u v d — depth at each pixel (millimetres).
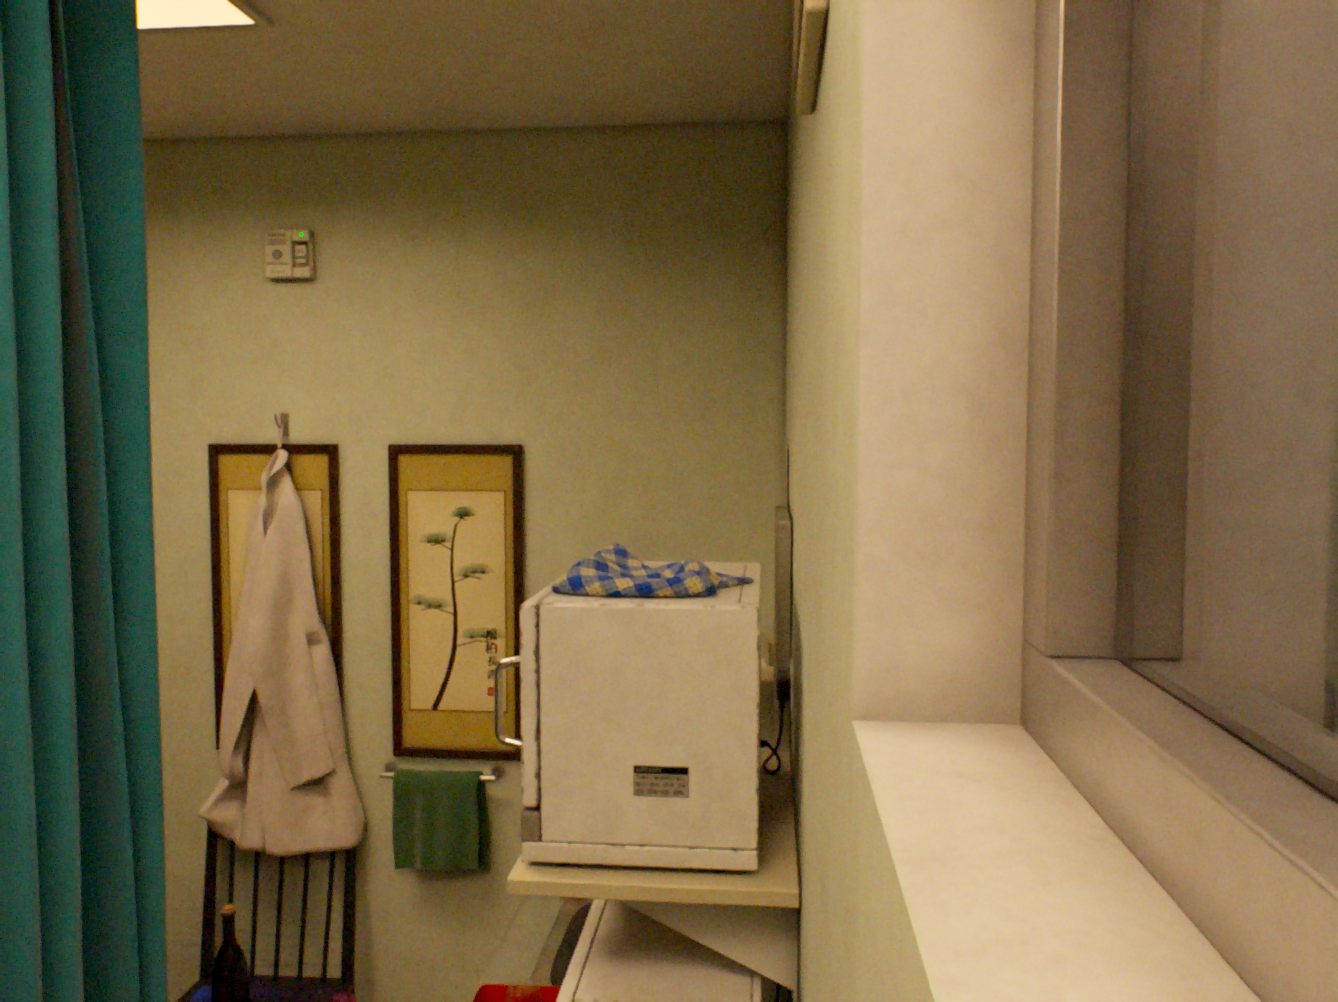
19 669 950
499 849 2623
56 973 1021
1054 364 466
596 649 1252
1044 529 477
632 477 2532
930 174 510
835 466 670
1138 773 355
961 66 505
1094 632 472
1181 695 406
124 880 1122
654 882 1243
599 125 2482
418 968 2665
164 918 1165
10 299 932
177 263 2615
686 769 1250
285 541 2553
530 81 2171
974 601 520
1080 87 458
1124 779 369
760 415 2492
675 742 1250
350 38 1934
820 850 823
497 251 2532
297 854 2679
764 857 1317
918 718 527
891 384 518
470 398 2560
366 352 2580
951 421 516
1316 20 488
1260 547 505
